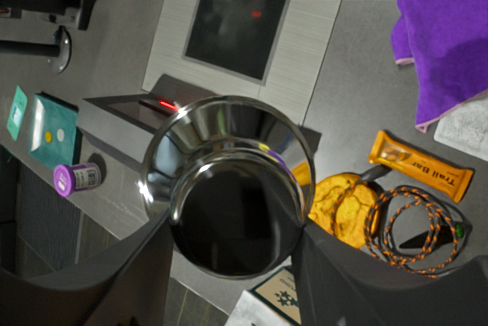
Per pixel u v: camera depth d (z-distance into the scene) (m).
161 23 0.652
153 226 0.120
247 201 0.117
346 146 0.513
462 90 0.421
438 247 0.462
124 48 0.704
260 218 0.118
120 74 0.715
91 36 0.751
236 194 0.117
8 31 0.939
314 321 0.111
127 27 0.695
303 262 0.124
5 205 2.691
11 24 0.929
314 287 0.110
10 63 0.941
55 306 0.053
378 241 0.503
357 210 0.494
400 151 0.462
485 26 0.392
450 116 0.437
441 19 0.413
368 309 0.068
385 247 0.485
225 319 1.825
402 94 0.469
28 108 0.902
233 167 0.116
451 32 0.413
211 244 0.118
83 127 0.566
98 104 0.556
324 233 0.115
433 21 0.417
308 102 0.534
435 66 0.427
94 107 0.548
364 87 0.492
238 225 0.118
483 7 0.384
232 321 0.500
